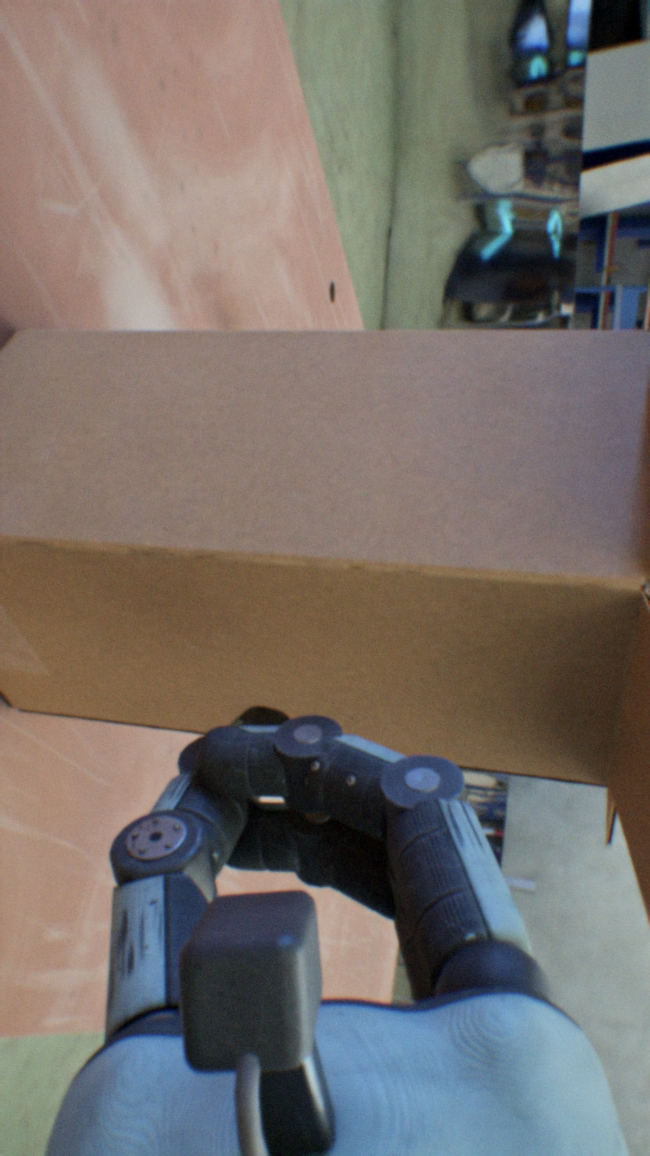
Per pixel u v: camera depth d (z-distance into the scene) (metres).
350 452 0.309
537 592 0.265
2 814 0.417
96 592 0.320
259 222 0.679
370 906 0.259
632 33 3.707
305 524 0.290
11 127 0.388
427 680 0.315
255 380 0.346
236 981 0.120
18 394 0.365
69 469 0.328
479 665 0.301
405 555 0.274
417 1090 0.155
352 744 0.256
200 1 0.556
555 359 0.326
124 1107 0.163
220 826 0.259
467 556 0.270
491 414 0.311
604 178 4.509
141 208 0.502
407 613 0.288
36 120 0.405
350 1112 0.151
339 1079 0.156
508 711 0.319
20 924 0.438
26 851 0.438
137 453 0.327
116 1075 0.169
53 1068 2.092
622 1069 4.108
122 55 0.472
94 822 0.501
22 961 0.443
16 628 0.354
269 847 0.274
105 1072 0.171
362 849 0.261
